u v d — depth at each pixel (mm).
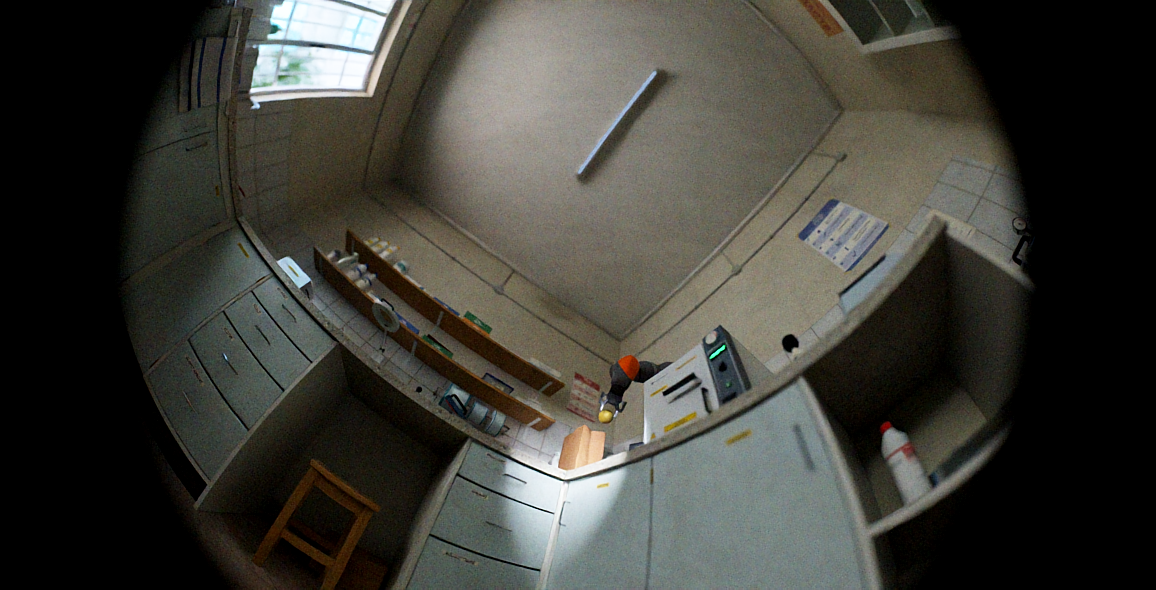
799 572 157
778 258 1529
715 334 880
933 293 245
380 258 1558
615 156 2089
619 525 565
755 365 864
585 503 748
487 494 736
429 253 2215
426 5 1160
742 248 1989
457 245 2534
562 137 2080
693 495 470
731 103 1633
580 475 869
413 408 859
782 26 1059
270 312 598
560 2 1425
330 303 1293
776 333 1246
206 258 416
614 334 3031
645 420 938
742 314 1600
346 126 1444
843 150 1214
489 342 1730
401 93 1756
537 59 1739
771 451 388
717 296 1972
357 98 1352
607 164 2137
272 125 792
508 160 2263
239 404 347
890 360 358
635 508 575
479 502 697
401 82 1652
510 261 2826
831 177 1282
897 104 663
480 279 2411
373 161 2047
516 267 2813
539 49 1687
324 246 1492
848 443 410
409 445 1091
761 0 960
